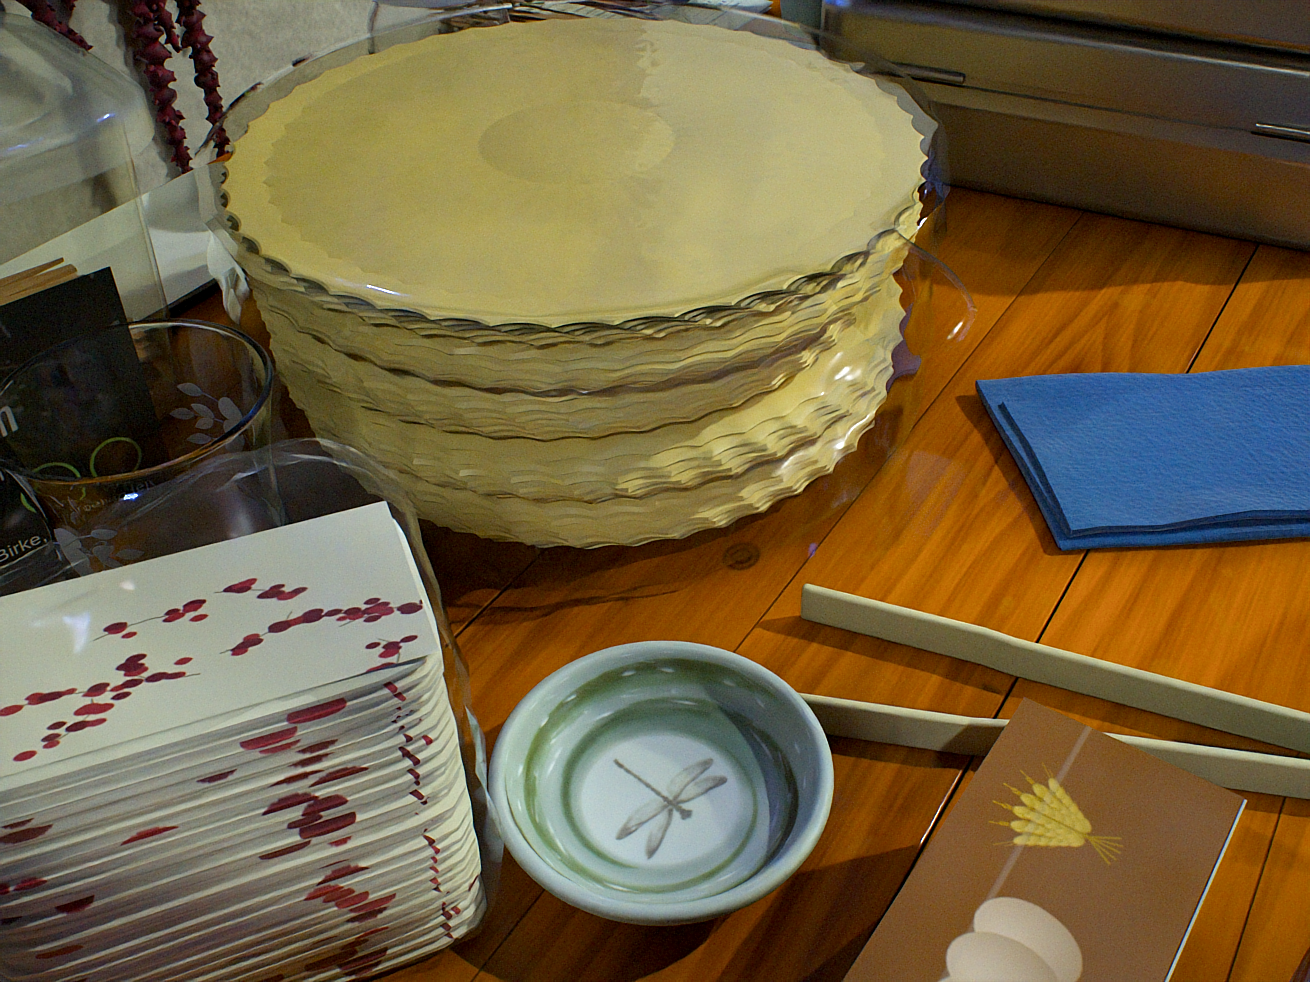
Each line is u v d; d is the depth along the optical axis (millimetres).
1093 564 451
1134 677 392
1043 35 606
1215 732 393
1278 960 334
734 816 361
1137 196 630
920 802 374
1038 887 288
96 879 272
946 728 380
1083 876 290
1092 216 648
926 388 535
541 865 332
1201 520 455
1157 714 398
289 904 301
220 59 857
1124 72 598
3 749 254
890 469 494
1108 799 306
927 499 480
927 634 415
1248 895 349
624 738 383
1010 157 646
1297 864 356
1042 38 606
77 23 762
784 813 358
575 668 386
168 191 662
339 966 326
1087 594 439
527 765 368
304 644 275
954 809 305
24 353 390
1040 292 593
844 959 336
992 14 618
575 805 364
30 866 265
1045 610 434
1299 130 578
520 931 344
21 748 254
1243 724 387
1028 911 284
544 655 421
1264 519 460
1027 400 516
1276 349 553
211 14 840
